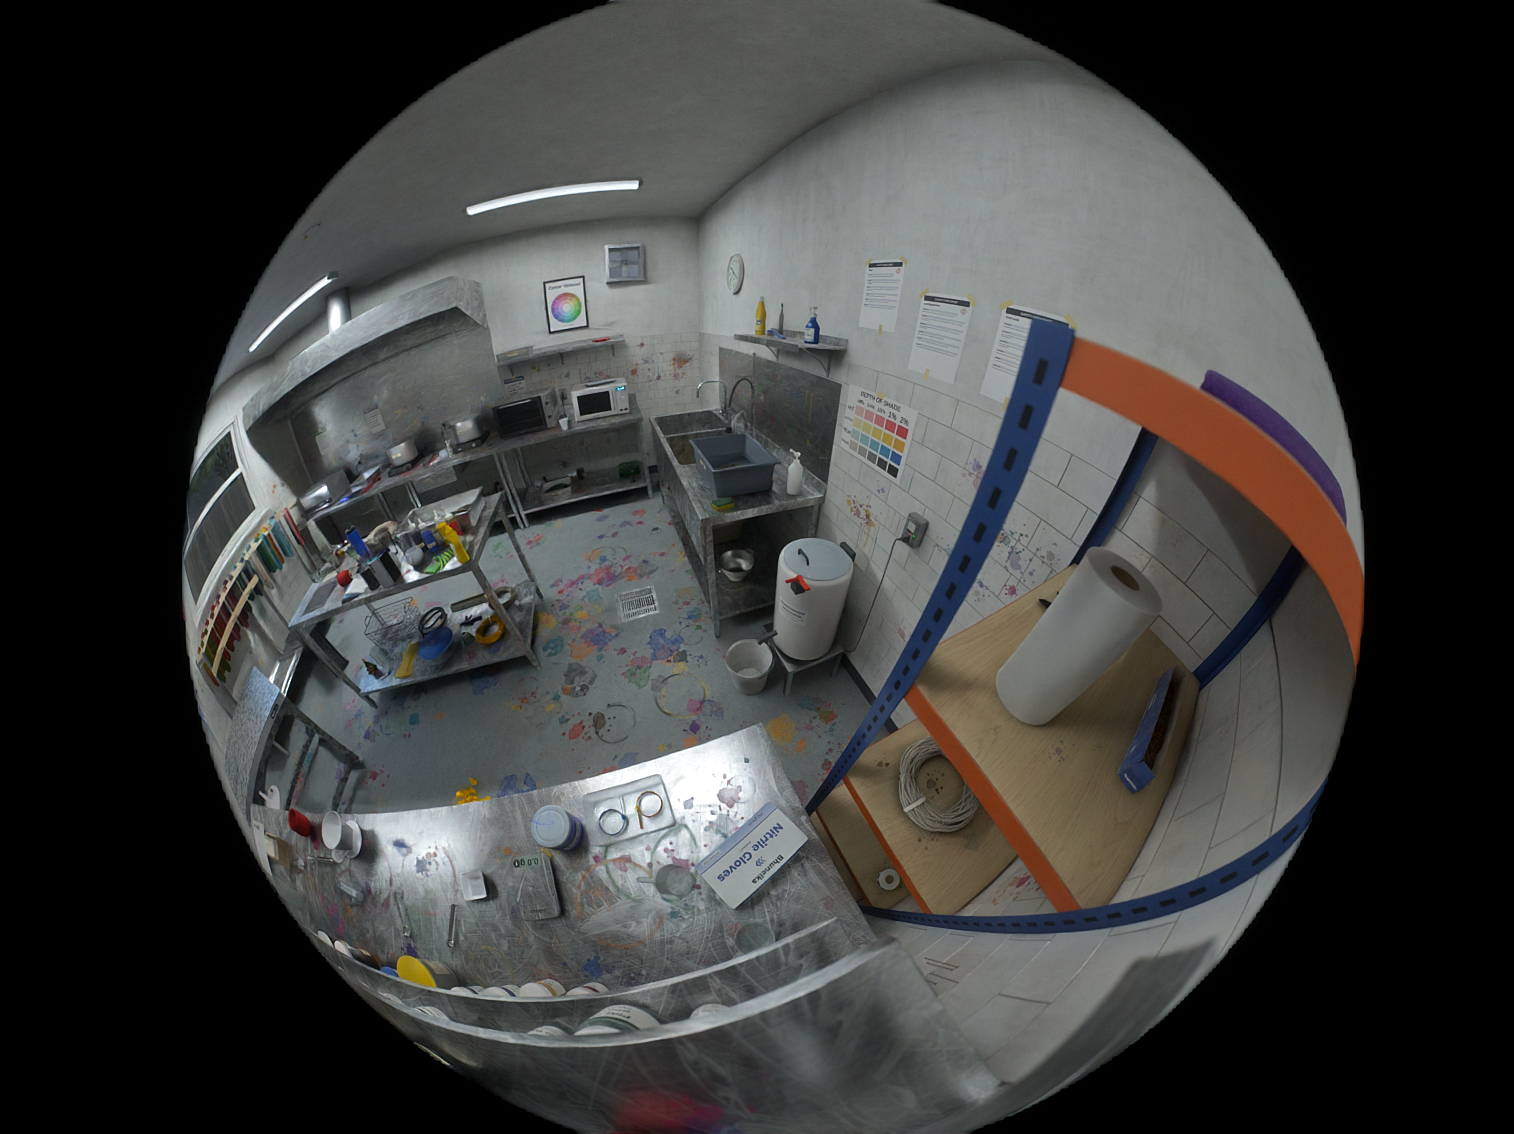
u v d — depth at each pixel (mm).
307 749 832
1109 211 279
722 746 797
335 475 1738
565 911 446
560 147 722
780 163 1130
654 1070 68
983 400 836
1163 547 478
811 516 1867
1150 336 365
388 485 1952
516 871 470
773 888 548
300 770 699
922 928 479
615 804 654
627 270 2354
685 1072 71
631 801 666
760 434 2321
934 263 778
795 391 1765
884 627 1582
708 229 2209
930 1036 90
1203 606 397
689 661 2016
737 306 2140
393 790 1034
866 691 1865
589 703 1730
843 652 1834
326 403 1446
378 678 1341
